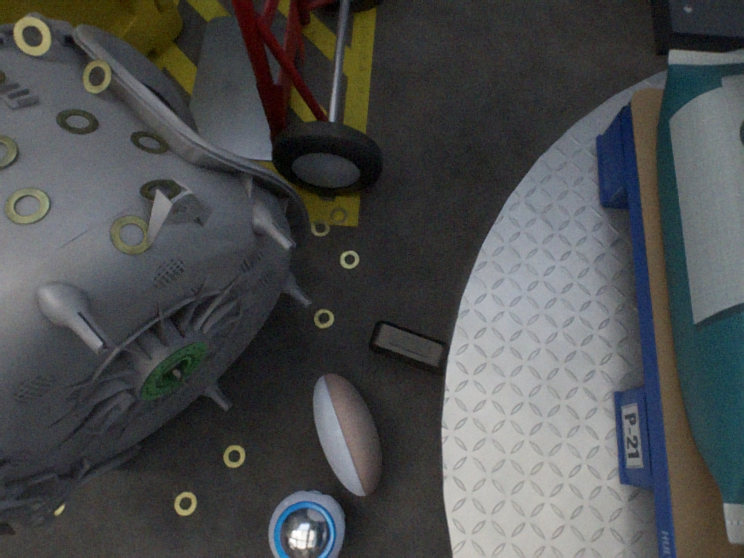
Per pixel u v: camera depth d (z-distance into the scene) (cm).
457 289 97.5
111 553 83.1
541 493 79.5
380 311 96.0
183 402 79.8
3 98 48.8
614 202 92.3
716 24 109.1
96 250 45.3
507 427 82.4
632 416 76.7
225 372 92.2
